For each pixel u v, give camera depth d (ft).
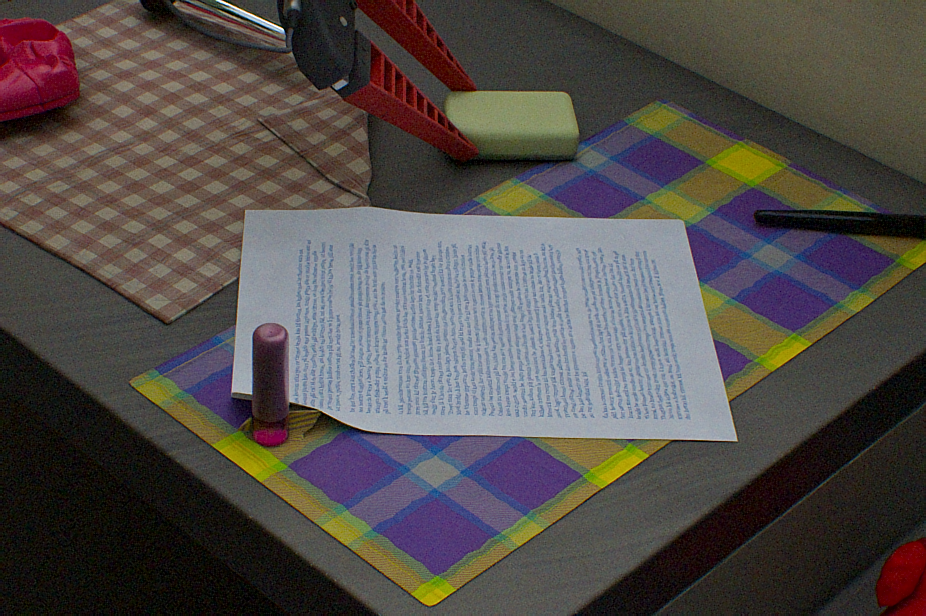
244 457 3.350
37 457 4.974
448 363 3.589
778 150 4.292
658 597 3.314
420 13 4.169
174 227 3.901
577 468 3.380
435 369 3.572
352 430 3.426
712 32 4.487
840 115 4.321
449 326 3.687
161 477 3.396
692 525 3.289
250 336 3.622
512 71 4.506
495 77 4.478
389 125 4.277
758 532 3.525
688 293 3.819
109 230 3.877
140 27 4.558
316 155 4.133
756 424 3.512
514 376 3.572
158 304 3.685
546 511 3.285
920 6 4.054
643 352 3.657
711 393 3.569
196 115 4.255
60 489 5.099
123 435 3.433
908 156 4.234
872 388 3.623
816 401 3.577
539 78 4.487
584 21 4.727
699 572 3.397
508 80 4.471
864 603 3.994
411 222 3.961
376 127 4.267
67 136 4.153
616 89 4.467
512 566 3.176
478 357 3.613
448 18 4.697
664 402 3.540
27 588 5.186
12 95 4.090
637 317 3.747
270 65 4.452
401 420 3.453
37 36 4.348
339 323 3.671
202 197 3.995
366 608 3.088
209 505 3.314
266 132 4.216
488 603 3.105
